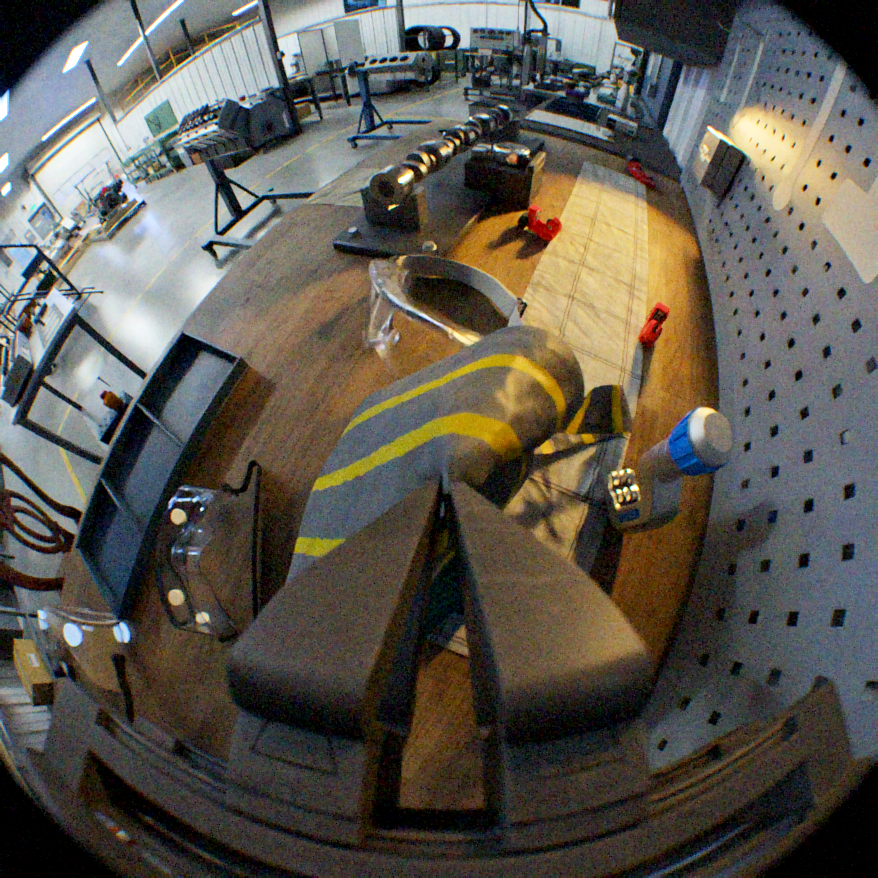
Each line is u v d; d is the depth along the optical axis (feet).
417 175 1.190
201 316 1.260
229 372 1.021
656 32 0.650
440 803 0.538
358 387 1.056
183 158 10.583
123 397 3.570
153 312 5.636
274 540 0.878
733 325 0.895
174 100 7.159
